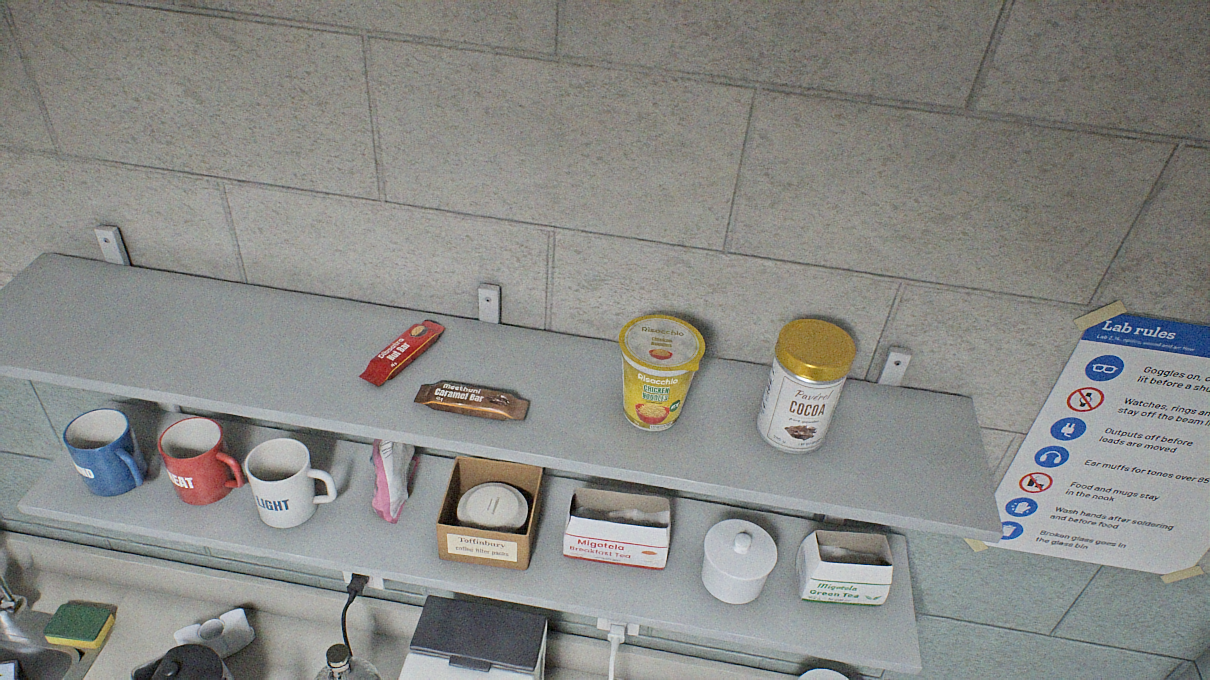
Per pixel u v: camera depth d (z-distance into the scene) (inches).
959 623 54.41
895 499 36.74
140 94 39.19
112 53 38.08
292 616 65.19
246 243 43.80
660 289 41.55
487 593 44.70
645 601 44.60
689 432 38.85
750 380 41.69
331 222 42.10
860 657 43.09
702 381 41.41
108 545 64.66
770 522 48.95
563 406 39.53
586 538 44.93
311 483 45.99
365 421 38.02
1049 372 41.04
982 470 38.32
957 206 36.36
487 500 46.12
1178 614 50.59
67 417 55.41
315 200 41.42
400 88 36.95
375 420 38.11
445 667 49.65
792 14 32.46
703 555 45.14
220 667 52.98
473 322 43.52
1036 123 33.62
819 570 43.58
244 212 42.56
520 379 40.67
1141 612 51.00
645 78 34.95
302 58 36.79
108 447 45.06
